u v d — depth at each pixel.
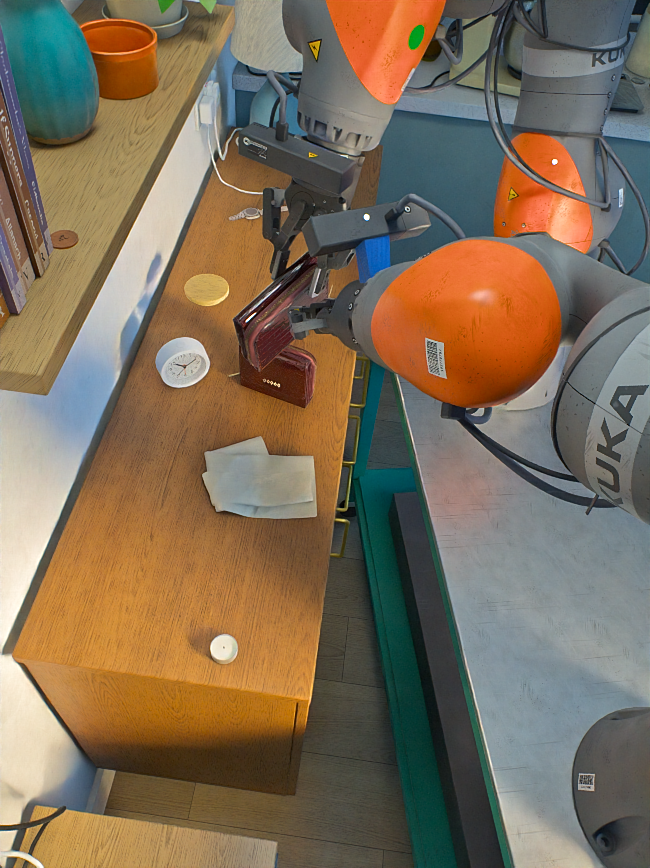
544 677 1.003
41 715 1.161
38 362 0.528
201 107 1.586
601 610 1.075
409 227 0.674
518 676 1.001
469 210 2.169
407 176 2.108
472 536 1.143
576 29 0.908
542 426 1.304
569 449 0.430
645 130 1.891
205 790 1.623
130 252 1.287
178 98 0.798
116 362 1.293
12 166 0.516
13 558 0.976
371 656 1.850
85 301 0.587
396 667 1.611
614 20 0.904
